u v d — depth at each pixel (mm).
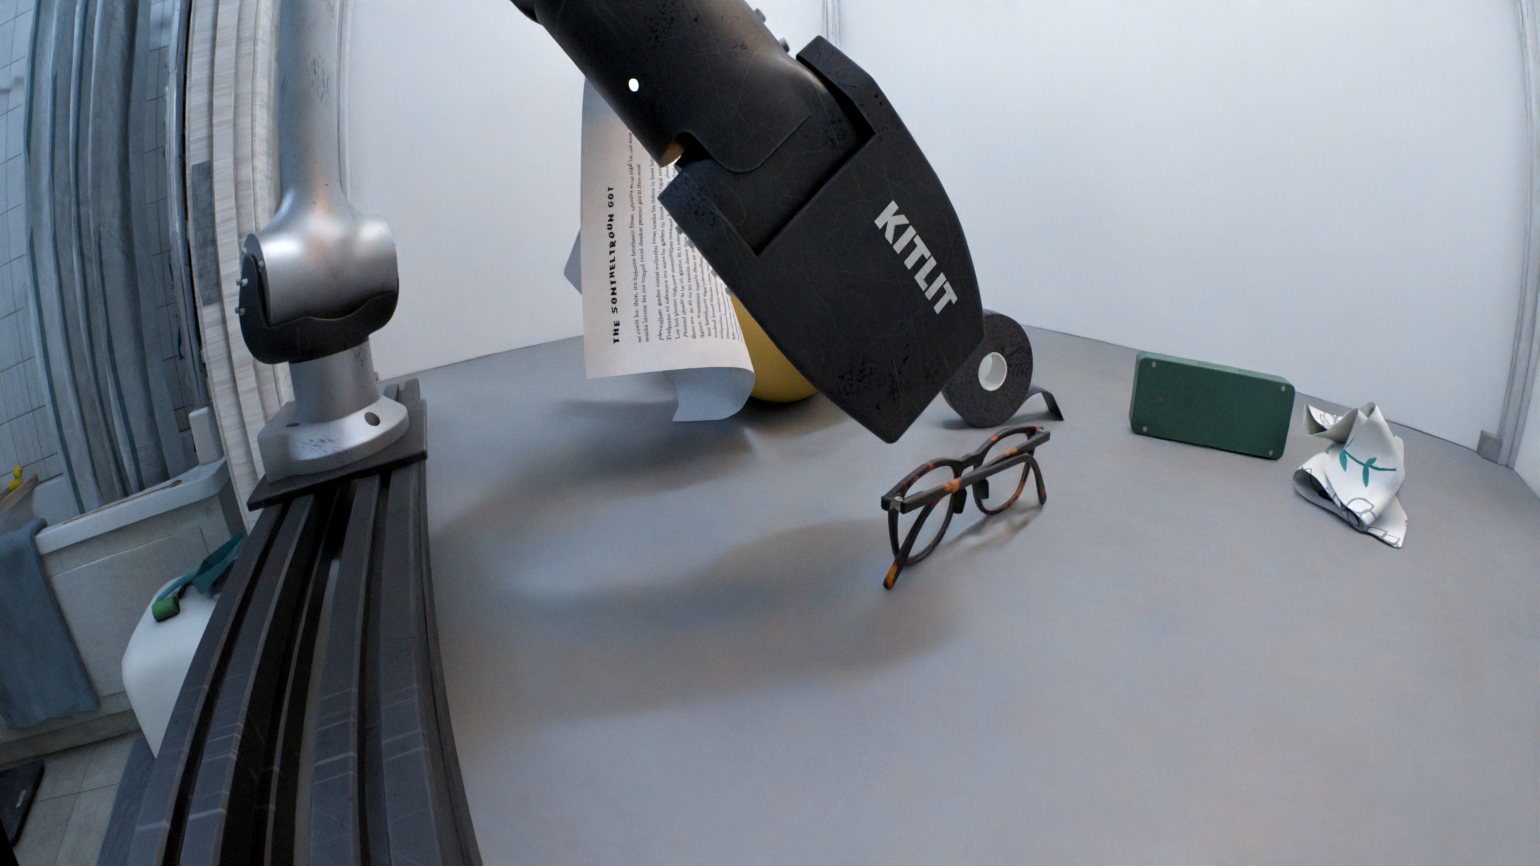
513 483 345
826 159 172
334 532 253
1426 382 313
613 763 152
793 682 189
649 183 327
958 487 242
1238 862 87
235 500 805
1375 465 205
